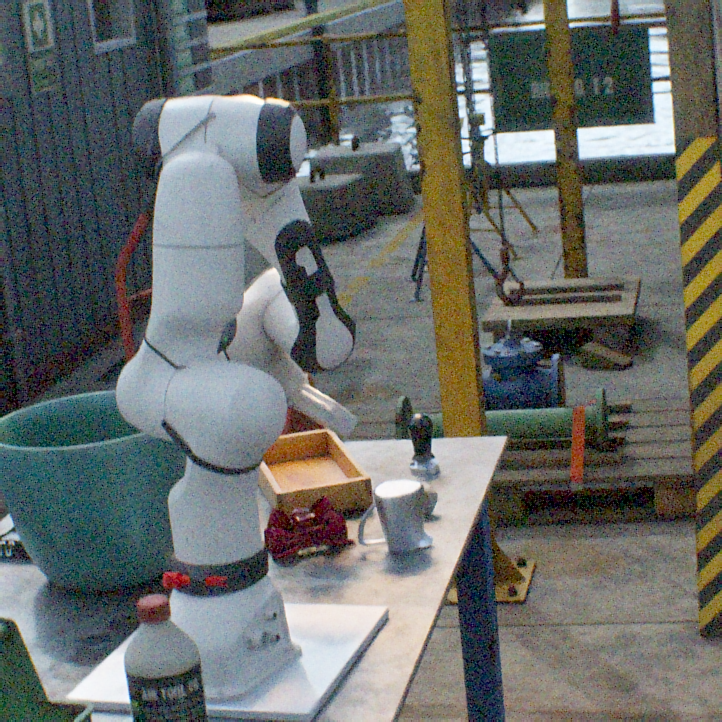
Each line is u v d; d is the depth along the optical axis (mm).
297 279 2336
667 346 6944
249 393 2032
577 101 10773
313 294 2352
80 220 7737
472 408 4509
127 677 1798
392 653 2195
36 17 7282
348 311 8135
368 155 10611
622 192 10664
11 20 7050
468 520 2652
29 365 7096
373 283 8702
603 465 5112
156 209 2079
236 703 2060
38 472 2402
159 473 2444
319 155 10741
